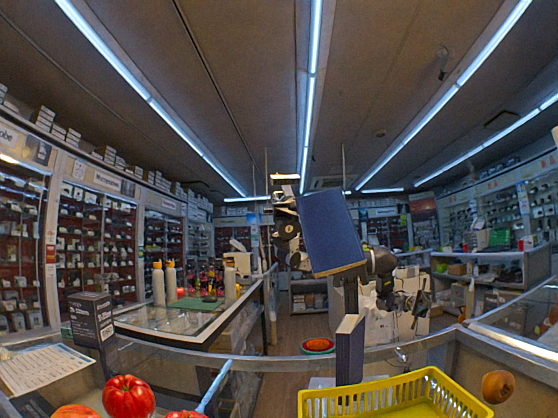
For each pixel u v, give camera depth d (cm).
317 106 191.6
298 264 77.6
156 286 109.6
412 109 192.6
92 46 87.6
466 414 14.5
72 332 41.6
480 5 63.8
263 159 318.5
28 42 53.3
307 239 43.7
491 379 18.1
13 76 67.7
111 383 23.4
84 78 110.7
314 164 349.5
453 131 229.7
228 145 265.4
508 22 60.6
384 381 28.0
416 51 118.2
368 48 122.8
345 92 173.6
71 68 95.9
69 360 31.6
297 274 368.0
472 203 374.4
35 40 56.9
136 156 263.8
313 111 197.0
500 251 155.9
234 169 350.7
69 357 32.9
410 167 375.5
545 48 62.4
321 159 329.3
